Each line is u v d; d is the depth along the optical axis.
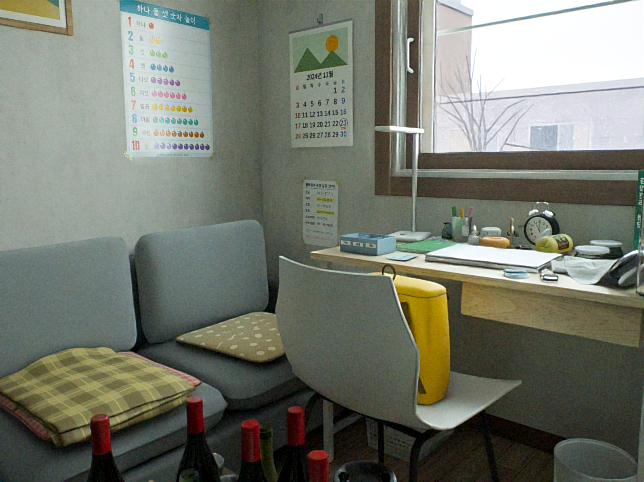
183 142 2.362
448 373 1.302
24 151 1.891
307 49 2.417
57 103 1.959
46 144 1.943
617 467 1.479
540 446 1.942
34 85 1.897
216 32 2.445
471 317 2.062
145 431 1.419
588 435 1.830
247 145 2.636
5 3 1.797
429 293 1.243
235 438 1.636
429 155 2.160
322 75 2.379
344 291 1.116
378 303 1.077
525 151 1.920
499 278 1.358
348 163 2.359
